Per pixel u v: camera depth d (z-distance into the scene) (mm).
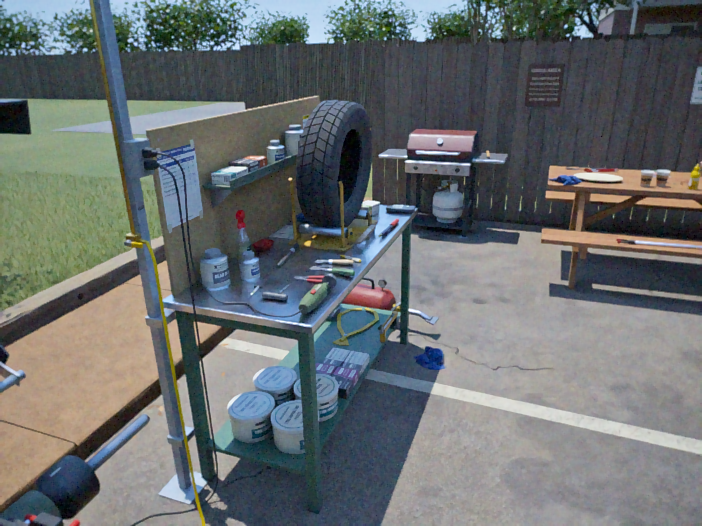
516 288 4084
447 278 4288
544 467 2336
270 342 3392
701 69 4537
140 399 2762
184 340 2039
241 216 2178
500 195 5530
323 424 2330
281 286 2066
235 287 2065
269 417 2229
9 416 2584
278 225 2725
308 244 2477
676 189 3849
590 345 3283
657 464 2339
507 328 3503
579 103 4964
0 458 2314
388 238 2571
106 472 2358
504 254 4764
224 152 2196
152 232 5222
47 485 1290
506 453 2421
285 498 2201
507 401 2778
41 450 2357
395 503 2166
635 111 4826
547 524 2056
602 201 4772
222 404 2801
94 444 2488
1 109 1283
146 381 2840
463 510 2126
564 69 4908
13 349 3179
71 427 2498
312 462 2031
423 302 3888
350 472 2330
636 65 4697
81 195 6565
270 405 2259
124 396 2721
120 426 2635
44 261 4497
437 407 2742
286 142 2614
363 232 2626
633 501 2152
